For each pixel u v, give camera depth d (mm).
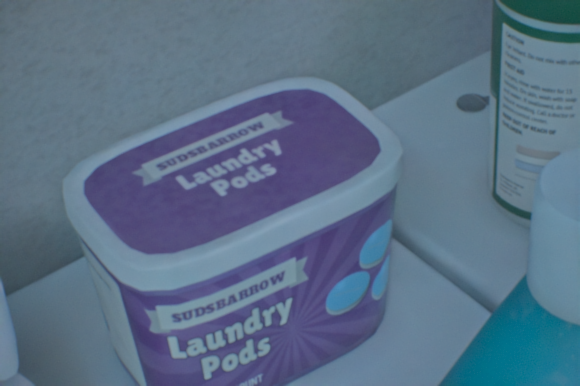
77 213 844
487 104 1156
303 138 891
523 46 940
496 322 649
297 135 893
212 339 858
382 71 1262
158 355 861
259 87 932
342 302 908
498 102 992
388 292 993
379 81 1266
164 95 1113
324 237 859
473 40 1321
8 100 1021
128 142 894
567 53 928
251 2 1121
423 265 1013
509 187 1023
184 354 859
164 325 840
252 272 841
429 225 1046
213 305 840
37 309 998
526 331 634
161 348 855
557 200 598
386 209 886
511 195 1026
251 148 886
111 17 1042
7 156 1046
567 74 939
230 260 820
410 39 1264
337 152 878
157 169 874
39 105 1041
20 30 997
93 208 848
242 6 1118
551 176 610
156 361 867
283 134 895
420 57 1285
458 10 1285
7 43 996
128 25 1055
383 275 930
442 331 961
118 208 847
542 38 927
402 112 1155
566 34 919
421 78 1301
